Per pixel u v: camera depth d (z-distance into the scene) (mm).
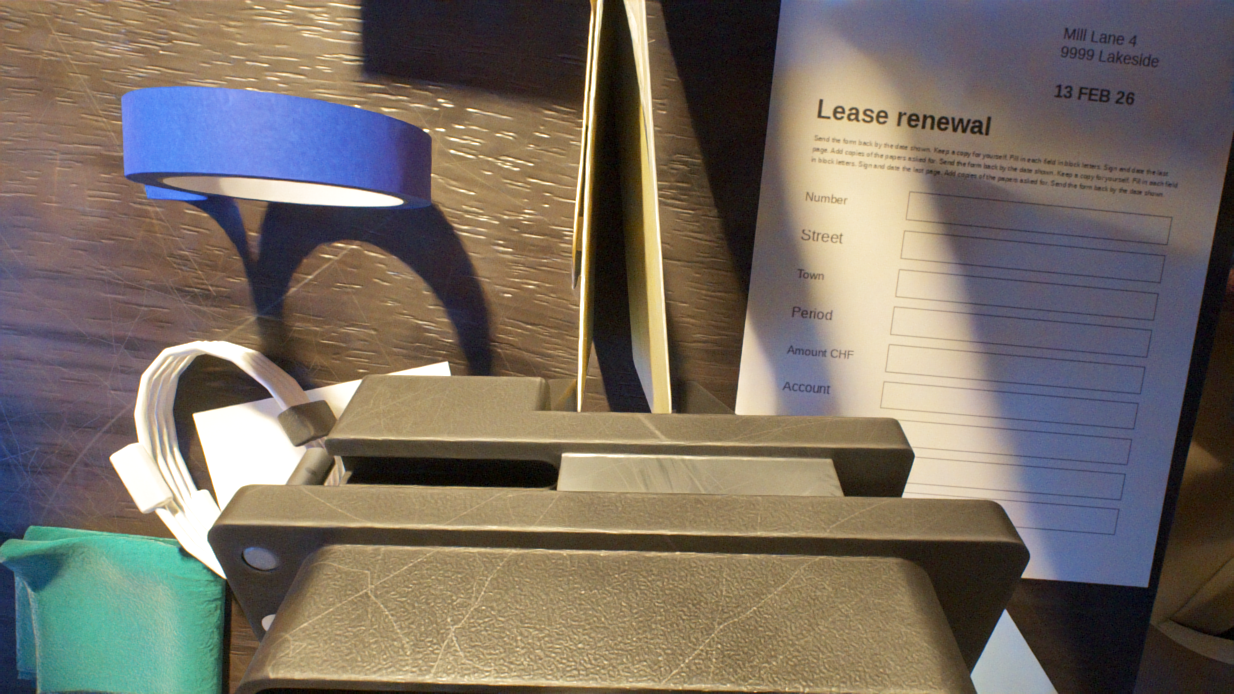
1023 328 308
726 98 292
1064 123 298
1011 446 315
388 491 90
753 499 89
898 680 72
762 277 301
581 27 287
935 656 74
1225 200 305
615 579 83
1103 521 320
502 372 304
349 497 89
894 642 76
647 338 178
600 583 82
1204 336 312
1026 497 318
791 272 301
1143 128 299
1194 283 308
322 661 74
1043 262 305
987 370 310
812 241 300
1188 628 492
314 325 298
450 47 286
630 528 85
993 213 301
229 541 87
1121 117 298
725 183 297
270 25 283
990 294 306
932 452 314
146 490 274
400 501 88
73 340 296
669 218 298
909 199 299
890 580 83
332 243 294
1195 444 550
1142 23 293
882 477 101
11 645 311
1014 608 325
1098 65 295
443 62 287
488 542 86
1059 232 303
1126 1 292
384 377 112
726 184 297
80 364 297
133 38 282
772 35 290
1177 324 310
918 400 310
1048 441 315
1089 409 314
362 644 75
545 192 295
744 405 308
